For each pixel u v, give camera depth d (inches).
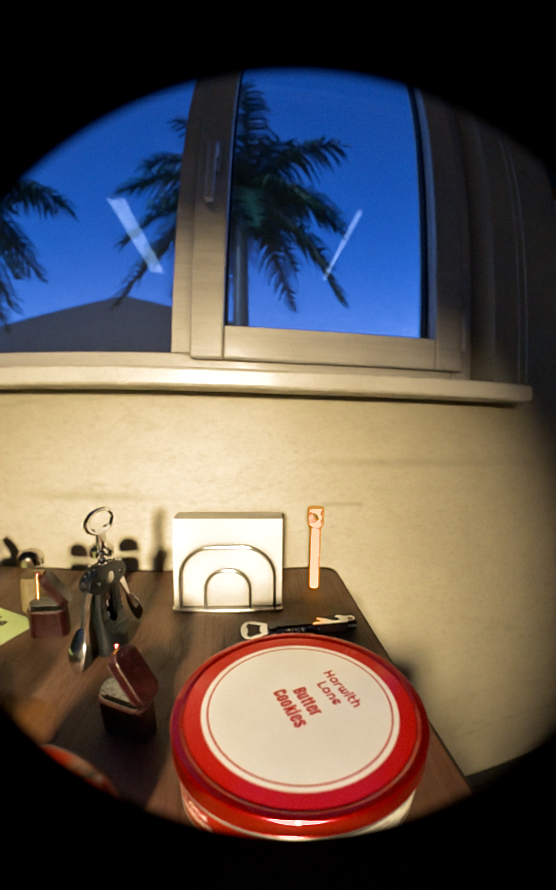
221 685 8.67
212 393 22.52
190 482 22.79
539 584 27.11
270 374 20.08
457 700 27.03
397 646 25.74
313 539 20.20
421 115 25.46
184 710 7.70
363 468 24.24
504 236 24.31
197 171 23.76
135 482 22.33
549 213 24.72
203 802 5.58
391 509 24.75
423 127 25.56
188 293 24.48
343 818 4.98
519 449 25.77
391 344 25.82
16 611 15.65
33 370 18.32
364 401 23.87
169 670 12.74
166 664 13.08
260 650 10.30
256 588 17.86
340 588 20.53
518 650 27.44
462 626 26.38
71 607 16.78
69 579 20.00
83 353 23.85
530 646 27.60
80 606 16.98
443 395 21.66
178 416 22.36
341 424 23.79
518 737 28.72
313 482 23.86
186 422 22.46
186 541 17.33
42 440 21.33
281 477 23.54
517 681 27.79
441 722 27.05
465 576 26.01
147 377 19.21
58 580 14.57
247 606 17.87
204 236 23.47
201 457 22.75
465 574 25.99
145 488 22.44
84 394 21.48
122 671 8.93
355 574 24.79
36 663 12.06
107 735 9.22
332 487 24.06
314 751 6.65
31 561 15.37
